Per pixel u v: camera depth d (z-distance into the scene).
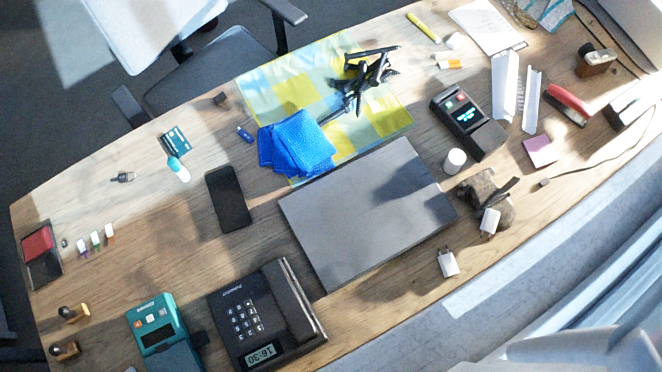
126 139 0.993
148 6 1.141
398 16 1.116
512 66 0.993
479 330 0.545
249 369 0.733
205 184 0.944
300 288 0.818
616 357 0.126
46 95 1.953
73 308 0.818
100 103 1.913
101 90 1.942
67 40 2.093
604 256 0.575
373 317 0.833
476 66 1.051
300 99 1.019
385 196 0.901
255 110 1.011
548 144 0.955
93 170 0.964
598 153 0.956
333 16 2.063
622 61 1.070
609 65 1.014
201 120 1.006
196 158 0.969
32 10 2.228
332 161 0.945
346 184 0.912
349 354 0.542
